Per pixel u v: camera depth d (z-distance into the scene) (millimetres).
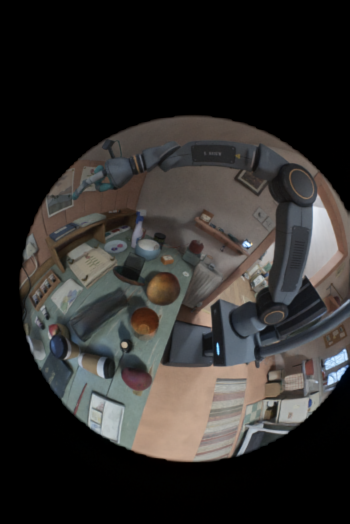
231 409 646
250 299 2513
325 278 506
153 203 589
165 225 719
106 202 323
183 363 718
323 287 589
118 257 418
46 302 107
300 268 162
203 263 856
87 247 333
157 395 580
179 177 423
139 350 256
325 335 638
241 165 90
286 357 1235
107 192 274
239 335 378
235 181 379
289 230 129
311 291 246
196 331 969
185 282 541
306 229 103
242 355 320
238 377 1024
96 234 366
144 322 317
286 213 112
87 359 123
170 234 772
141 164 92
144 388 157
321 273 551
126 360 216
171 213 640
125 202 468
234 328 386
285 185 68
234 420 511
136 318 290
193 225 684
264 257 3099
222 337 347
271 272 252
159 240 528
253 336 415
